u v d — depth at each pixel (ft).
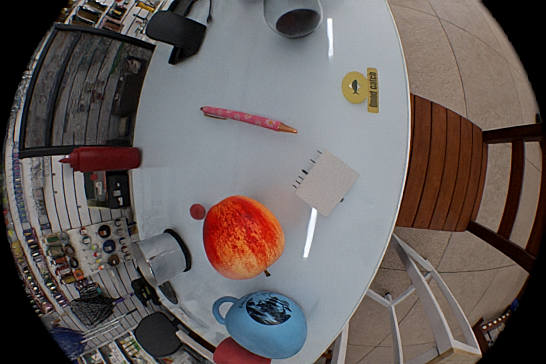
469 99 1.319
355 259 0.456
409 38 1.681
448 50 1.258
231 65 0.575
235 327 0.417
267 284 0.606
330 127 0.456
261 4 0.483
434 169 0.994
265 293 0.548
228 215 0.370
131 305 3.121
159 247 0.663
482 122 1.226
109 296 2.394
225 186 0.634
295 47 0.461
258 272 0.349
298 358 0.598
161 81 0.823
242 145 0.584
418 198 1.086
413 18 1.422
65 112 0.535
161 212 0.895
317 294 0.519
